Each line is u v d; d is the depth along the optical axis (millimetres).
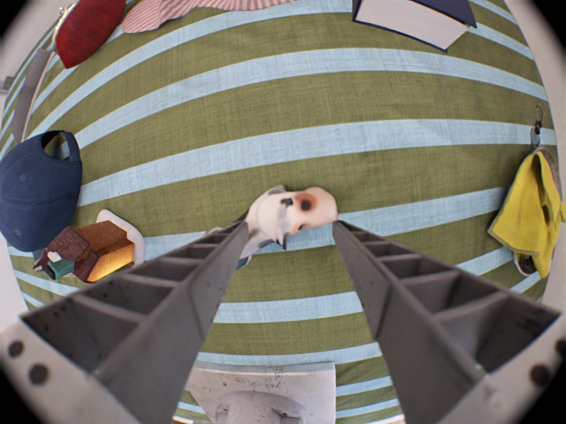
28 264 266
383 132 175
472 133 163
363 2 129
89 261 136
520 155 155
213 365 216
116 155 201
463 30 107
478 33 139
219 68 181
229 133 188
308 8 164
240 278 203
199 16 174
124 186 204
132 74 189
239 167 190
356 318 198
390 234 185
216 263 65
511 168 160
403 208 181
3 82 190
